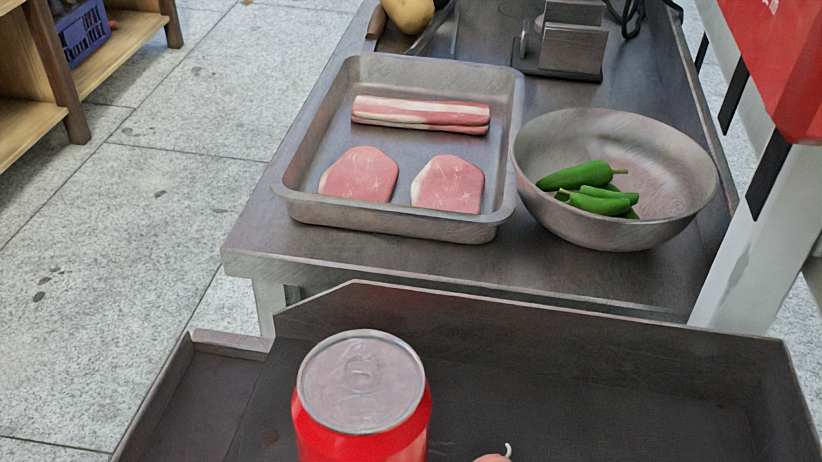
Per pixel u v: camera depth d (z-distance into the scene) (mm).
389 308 454
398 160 687
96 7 2395
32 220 1928
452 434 435
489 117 727
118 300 1703
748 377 441
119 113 2382
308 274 585
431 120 720
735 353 429
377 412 317
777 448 405
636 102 802
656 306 547
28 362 1550
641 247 551
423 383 327
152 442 447
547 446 431
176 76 2601
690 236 616
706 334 423
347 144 707
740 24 379
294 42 2864
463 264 577
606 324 431
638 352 443
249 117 2392
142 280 1759
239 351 498
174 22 2701
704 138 641
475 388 463
